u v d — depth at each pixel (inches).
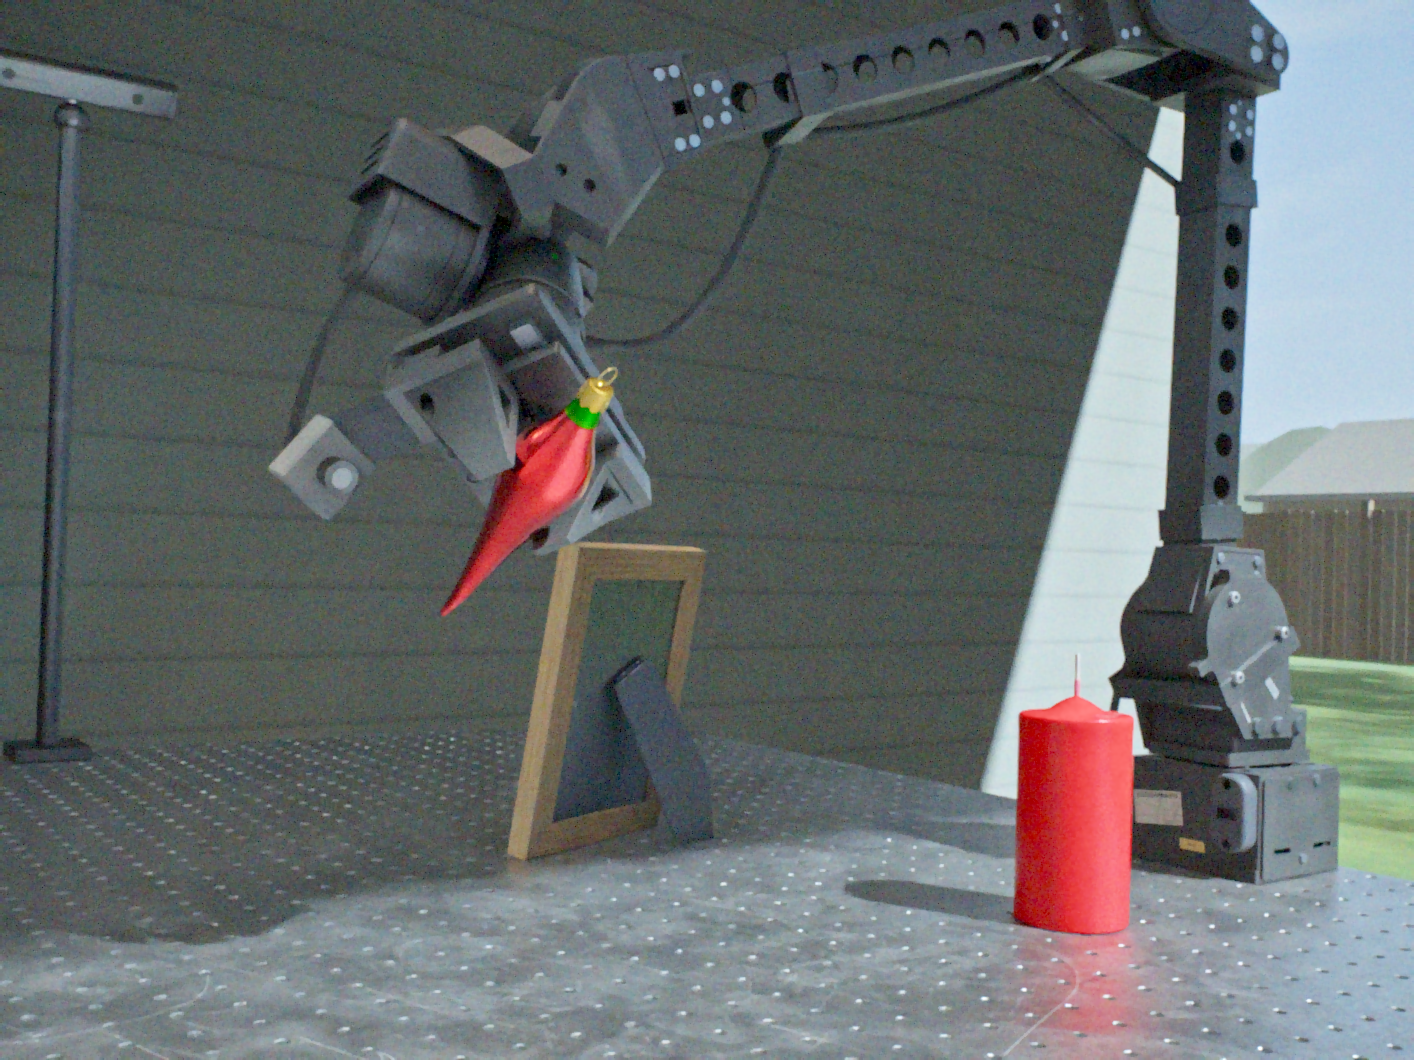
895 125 31.92
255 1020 21.81
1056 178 179.06
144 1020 21.66
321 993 23.22
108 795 40.60
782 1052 21.09
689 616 37.71
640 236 140.73
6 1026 21.21
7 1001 22.35
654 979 24.54
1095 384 183.88
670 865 33.62
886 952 26.68
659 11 142.03
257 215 117.54
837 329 156.66
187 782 43.35
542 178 24.77
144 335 112.13
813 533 154.63
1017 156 174.58
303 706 120.05
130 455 111.51
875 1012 23.10
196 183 114.53
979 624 170.71
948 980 25.00
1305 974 26.05
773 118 28.51
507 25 131.64
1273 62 34.39
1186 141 36.07
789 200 152.41
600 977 24.56
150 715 112.50
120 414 111.05
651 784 37.73
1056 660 179.35
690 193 144.43
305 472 25.87
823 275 155.39
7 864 31.68
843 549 157.31
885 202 161.03
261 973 24.21
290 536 119.32
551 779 33.87
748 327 149.06
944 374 166.92
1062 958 26.63
